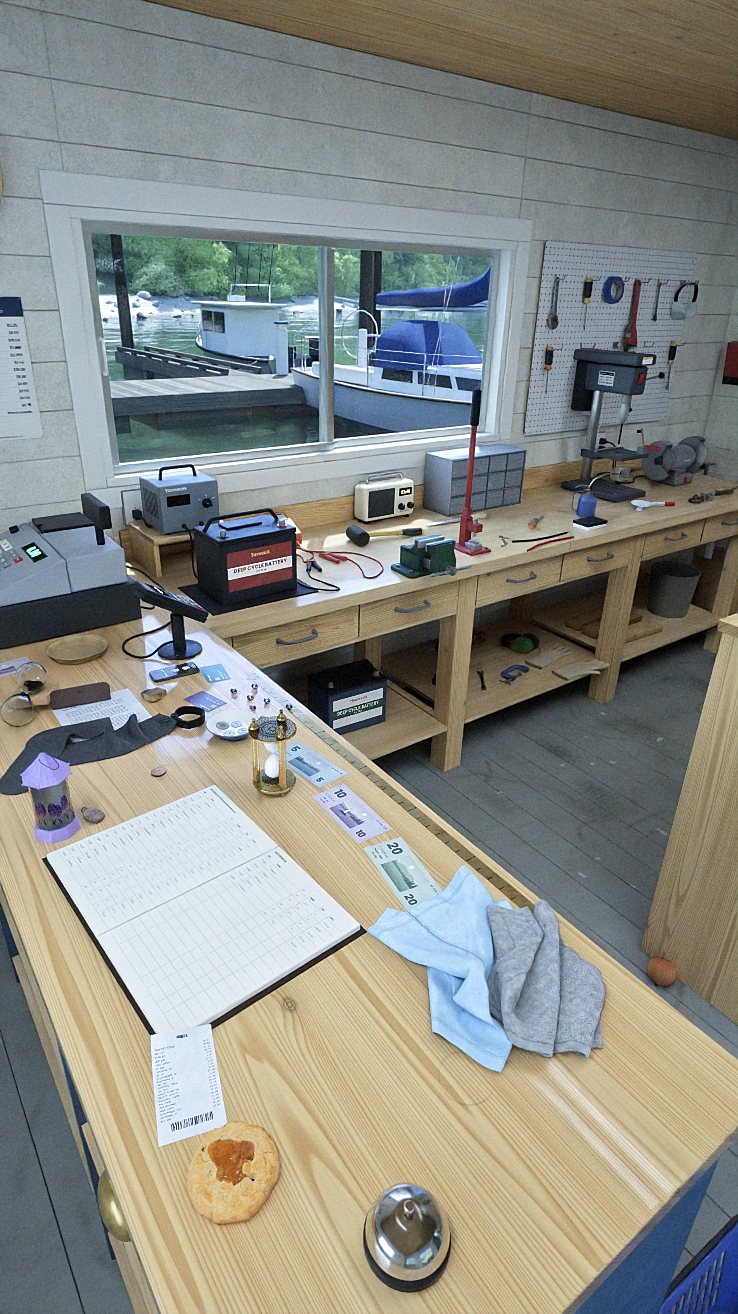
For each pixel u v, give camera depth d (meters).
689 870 1.994
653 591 3.946
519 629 3.767
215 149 2.252
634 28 2.128
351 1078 0.861
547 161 2.981
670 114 3.116
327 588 2.349
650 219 3.438
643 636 3.707
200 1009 0.922
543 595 4.033
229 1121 0.813
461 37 2.241
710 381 4.191
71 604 1.891
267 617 2.159
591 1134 0.810
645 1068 0.881
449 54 2.404
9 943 1.991
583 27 2.130
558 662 3.439
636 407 3.855
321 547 2.719
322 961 1.010
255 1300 0.670
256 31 2.197
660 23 2.084
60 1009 0.934
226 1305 0.666
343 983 0.978
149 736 1.495
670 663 3.948
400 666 3.365
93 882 1.113
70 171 2.058
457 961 0.954
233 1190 0.733
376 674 2.842
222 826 1.236
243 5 2.031
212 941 1.018
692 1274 1.286
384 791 1.354
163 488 2.305
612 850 2.605
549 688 3.223
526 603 3.813
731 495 3.587
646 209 3.399
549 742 3.224
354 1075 0.864
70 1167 1.631
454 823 2.718
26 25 1.888
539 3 1.963
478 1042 0.903
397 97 2.521
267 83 2.268
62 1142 1.678
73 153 2.047
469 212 2.856
